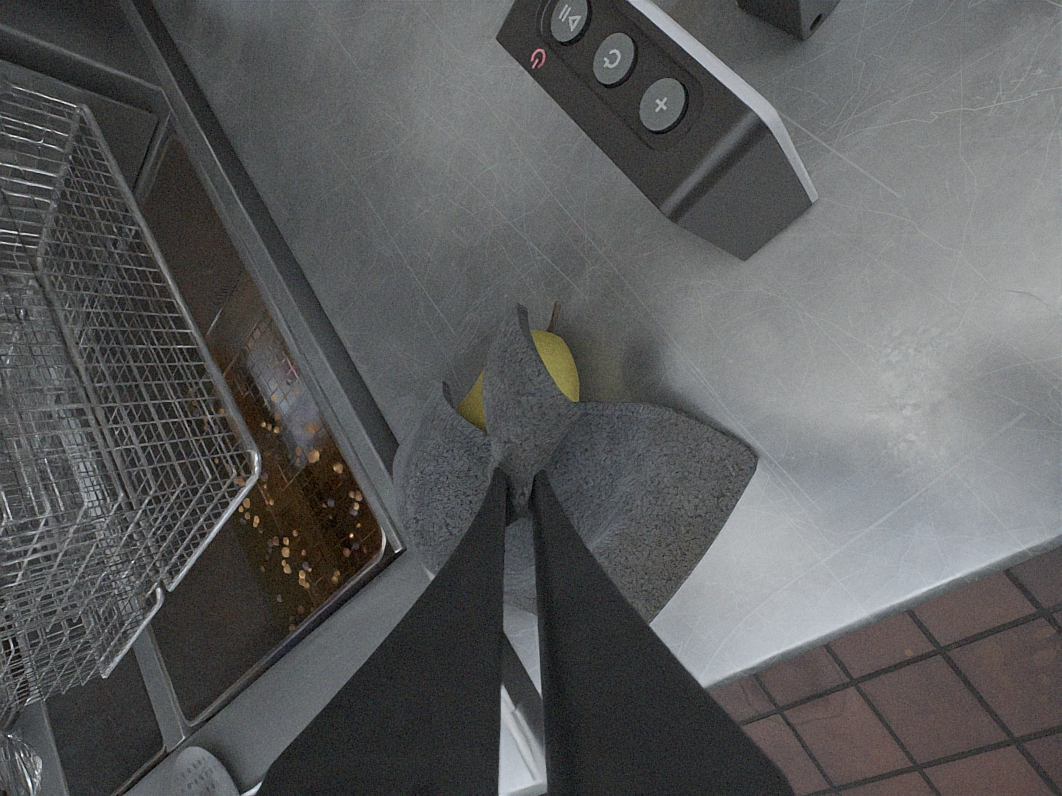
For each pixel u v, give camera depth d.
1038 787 0.830
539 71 0.132
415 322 0.268
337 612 0.327
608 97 0.124
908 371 0.157
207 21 0.359
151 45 0.414
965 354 0.149
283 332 0.336
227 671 0.504
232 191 0.363
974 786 0.874
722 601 0.191
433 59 0.251
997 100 0.142
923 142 0.151
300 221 0.316
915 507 0.158
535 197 0.224
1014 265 0.142
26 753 0.743
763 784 0.062
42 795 0.749
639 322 0.202
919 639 0.903
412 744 0.064
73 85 0.363
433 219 0.257
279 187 0.325
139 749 0.721
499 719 0.071
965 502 0.151
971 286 0.148
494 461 0.159
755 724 1.063
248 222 0.354
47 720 0.683
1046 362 0.140
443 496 0.169
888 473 0.161
